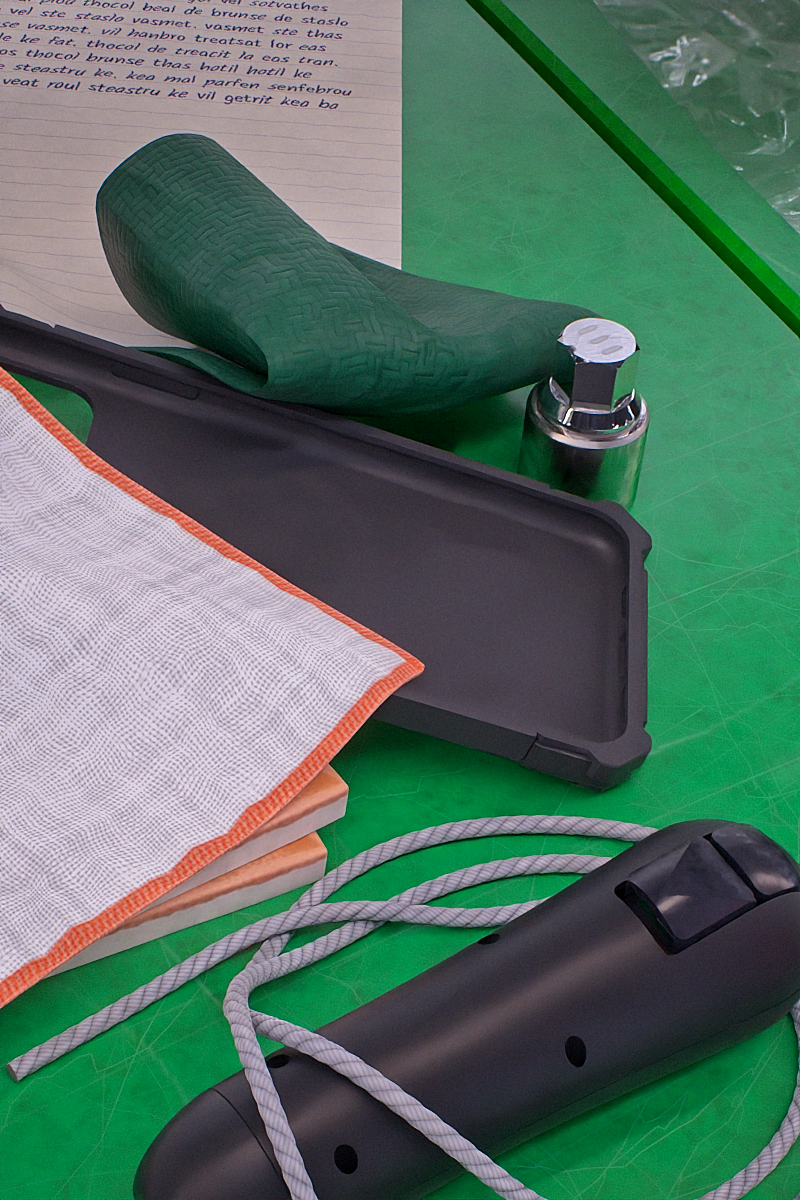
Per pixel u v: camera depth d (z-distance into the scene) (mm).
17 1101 386
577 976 369
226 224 479
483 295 526
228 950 407
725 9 689
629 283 579
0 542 415
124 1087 390
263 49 643
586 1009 368
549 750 438
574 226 596
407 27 661
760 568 505
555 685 462
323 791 420
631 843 442
